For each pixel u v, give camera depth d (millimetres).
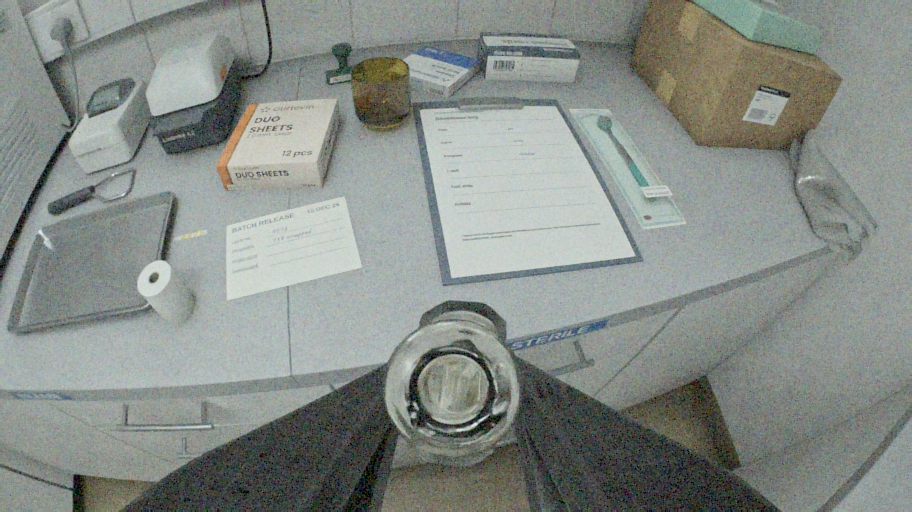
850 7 455
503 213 473
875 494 244
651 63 673
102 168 508
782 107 533
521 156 535
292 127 500
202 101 492
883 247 517
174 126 470
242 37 640
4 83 357
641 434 54
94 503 856
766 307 715
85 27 452
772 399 872
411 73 623
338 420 62
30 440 513
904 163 436
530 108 607
